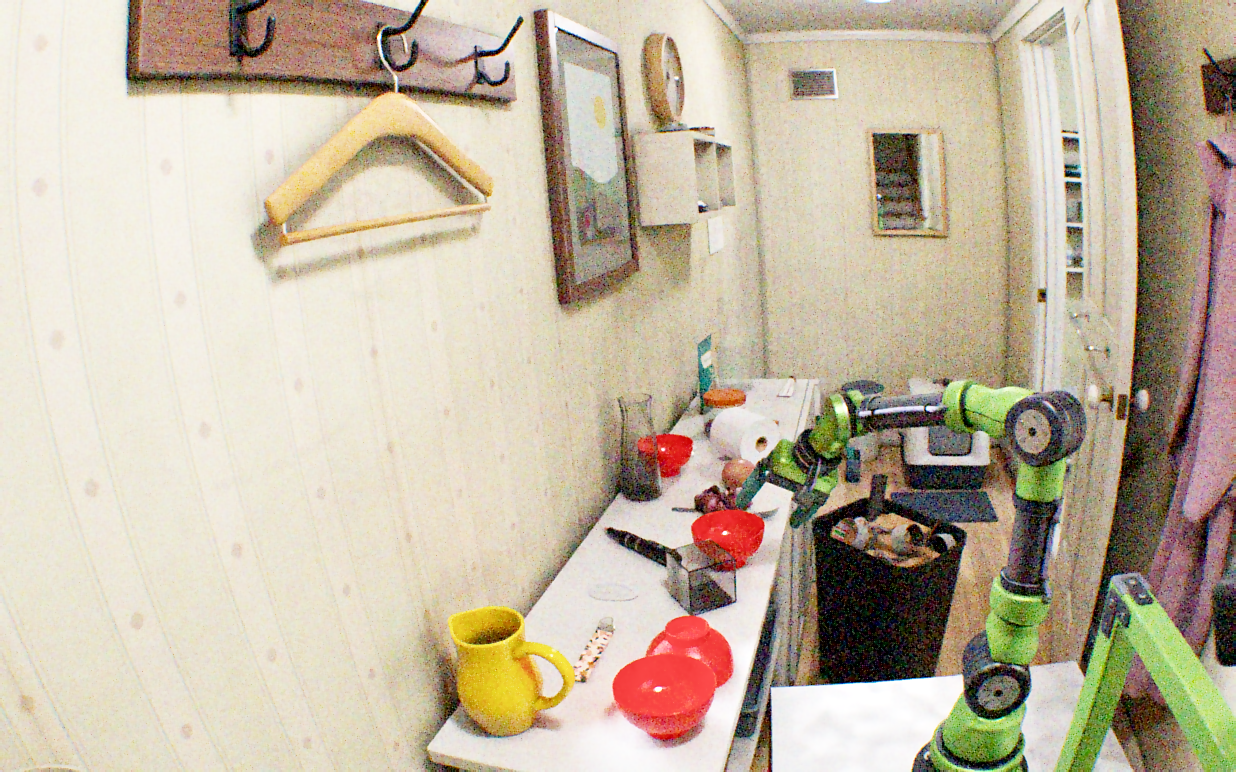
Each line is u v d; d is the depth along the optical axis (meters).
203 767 0.503
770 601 1.924
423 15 0.778
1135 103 1.453
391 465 0.814
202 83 0.494
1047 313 2.798
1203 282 1.046
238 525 0.579
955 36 3.070
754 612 1.081
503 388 1.082
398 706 0.807
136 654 0.453
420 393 0.870
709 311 2.518
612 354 1.552
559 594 1.177
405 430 0.841
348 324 0.731
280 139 0.603
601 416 1.493
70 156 0.377
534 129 1.148
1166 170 1.339
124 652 0.441
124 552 0.452
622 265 1.525
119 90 0.409
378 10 0.691
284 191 0.574
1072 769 0.568
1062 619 1.893
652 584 1.187
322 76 0.623
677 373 2.092
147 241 0.466
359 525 0.754
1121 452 1.427
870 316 3.696
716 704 0.885
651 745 0.821
